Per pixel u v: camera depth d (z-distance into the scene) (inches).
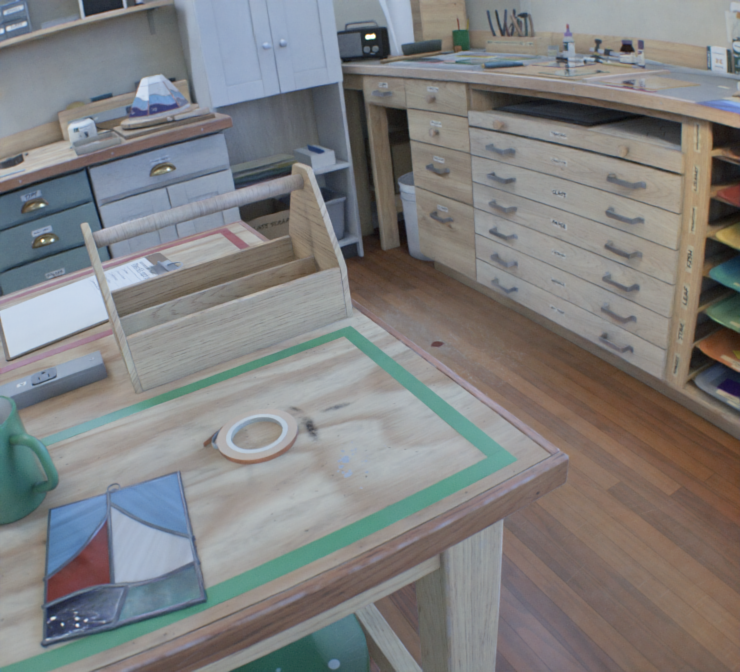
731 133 58.03
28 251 83.06
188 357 28.92
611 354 78.38
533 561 54.19
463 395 24.96
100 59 97.98
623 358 72.75
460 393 25.11
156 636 16.73
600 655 44.52
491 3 106.85
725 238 56.39
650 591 48.68
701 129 52.66
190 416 26.30
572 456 65.33
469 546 22.97
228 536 19.96
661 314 65.01
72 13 92.46
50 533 20.68
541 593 51.00
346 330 30.97
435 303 100.71
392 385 26.28
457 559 22.96
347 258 122.18
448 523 19.27
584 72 69.66
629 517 56.46
